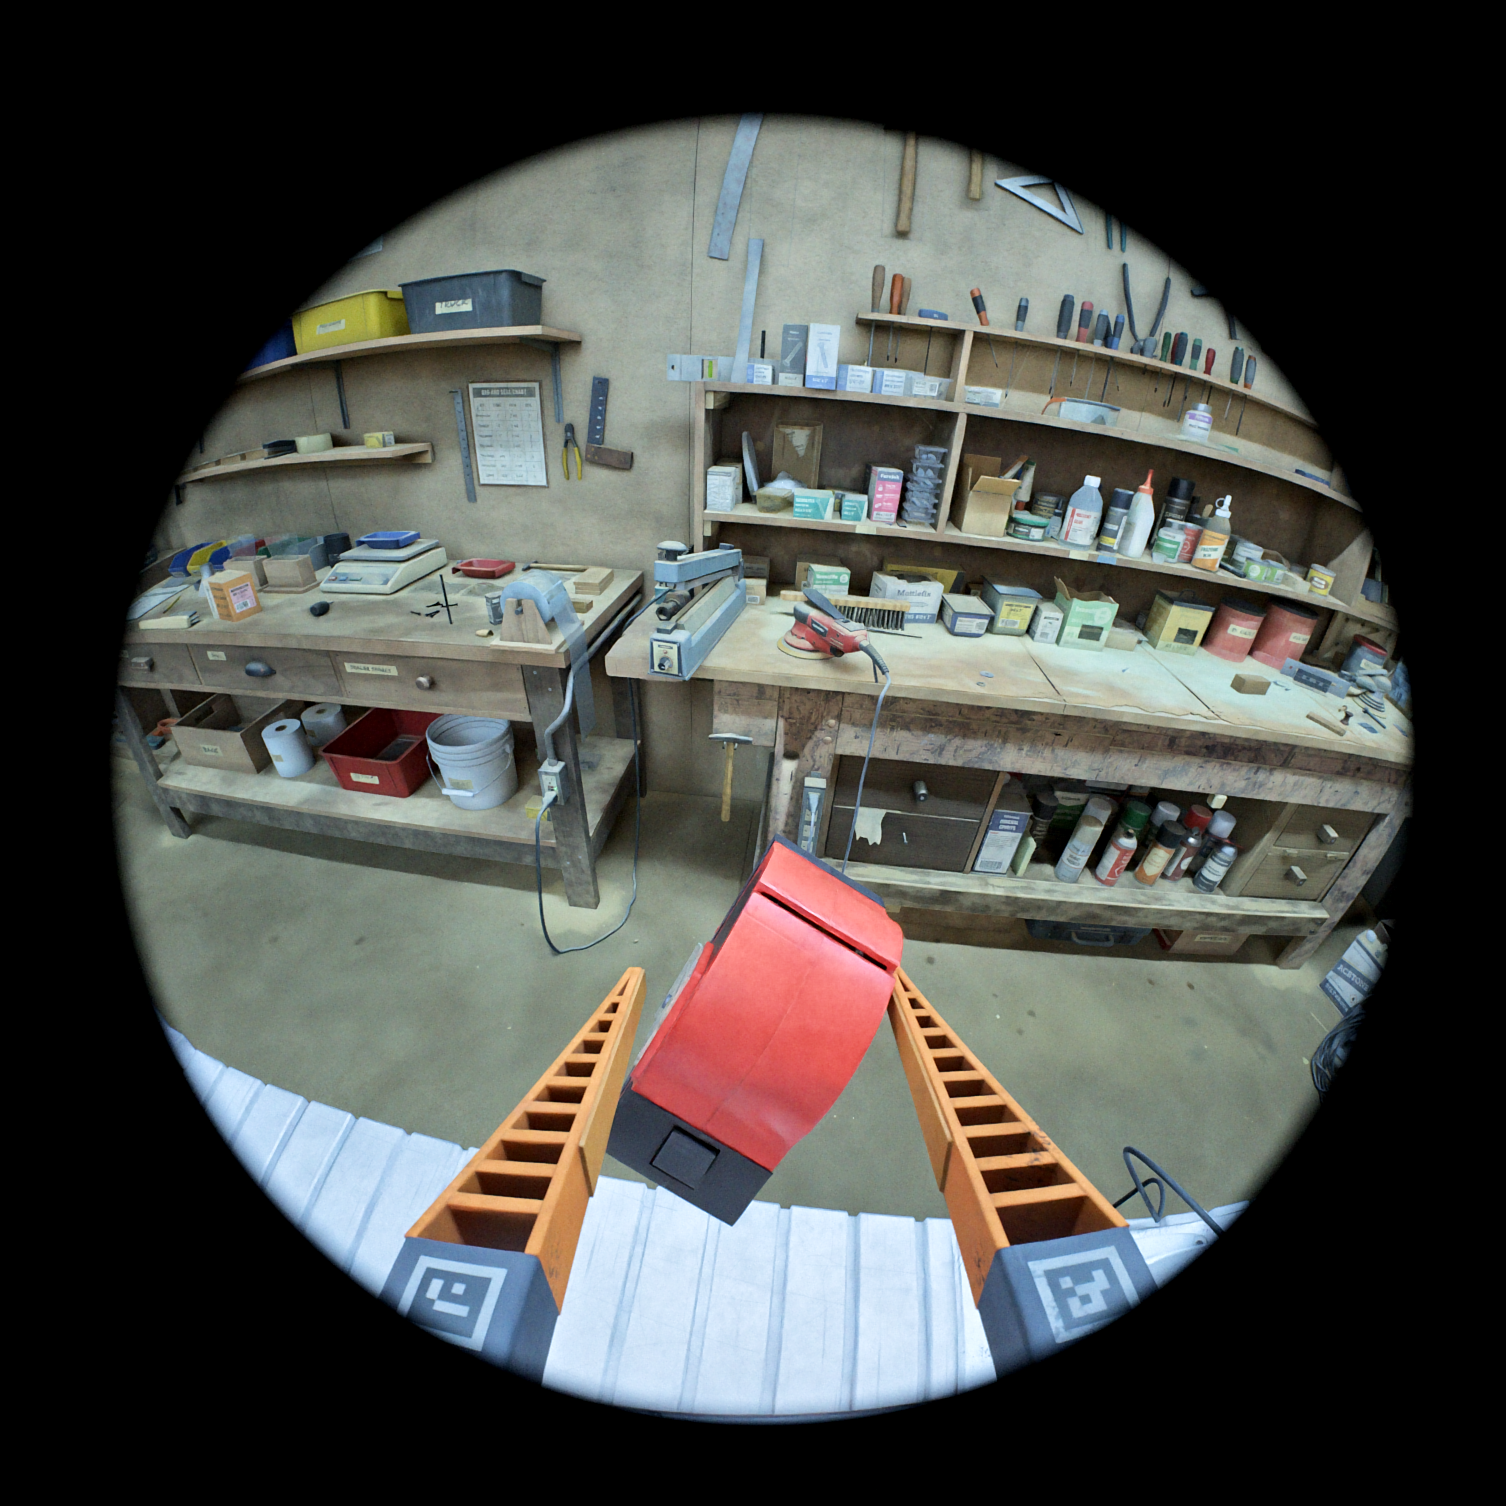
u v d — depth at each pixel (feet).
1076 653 4.602
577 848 5.186
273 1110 1.342
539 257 4.202
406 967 4.905
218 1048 3.954
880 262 4.074
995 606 4.700
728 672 3.937
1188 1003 5.027
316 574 5.338
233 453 5.214
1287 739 3.773
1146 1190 3.641
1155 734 4.012
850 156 3.615
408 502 5.489
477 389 4.836
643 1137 0.504
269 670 4.363
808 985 0.480
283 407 4.948
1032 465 4.449
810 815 4.549
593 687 6.541
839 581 4.745
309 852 5.957
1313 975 5.252
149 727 7.024
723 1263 1.204
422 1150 1.340
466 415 4.984
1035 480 4.859
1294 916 4.784
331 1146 1.302
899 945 0.533
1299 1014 4.857
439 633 4.148
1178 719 3.793
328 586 4.794
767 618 4.771
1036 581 5.366
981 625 4.612
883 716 4.137
